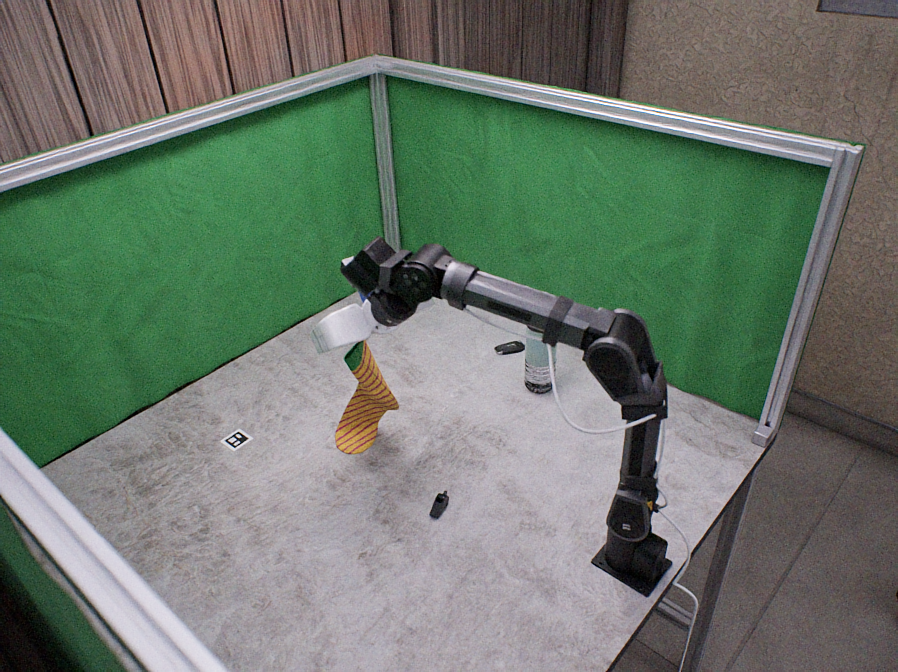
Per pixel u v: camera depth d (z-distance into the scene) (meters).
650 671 1.849
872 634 1.908
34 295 1.232
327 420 1.431
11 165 1.118
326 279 1.747
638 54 2.416
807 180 1.115
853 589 2.022
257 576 1.131
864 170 2.105
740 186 1.190
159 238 1.372
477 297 0.940
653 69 2.404
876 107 2.011
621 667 1.861
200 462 1.347
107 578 0.477
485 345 1.620
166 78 1.361
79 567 0.477
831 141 1.055
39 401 1.309
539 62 2.263
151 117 1.366
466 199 1.637
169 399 1.507
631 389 0.892
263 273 1.596
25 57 1.174
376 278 0.998
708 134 1.153
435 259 0.961
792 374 1.252
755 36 2.142
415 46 1.755
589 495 1.241
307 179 1.592
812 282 1.146
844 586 2.031
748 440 1.336
